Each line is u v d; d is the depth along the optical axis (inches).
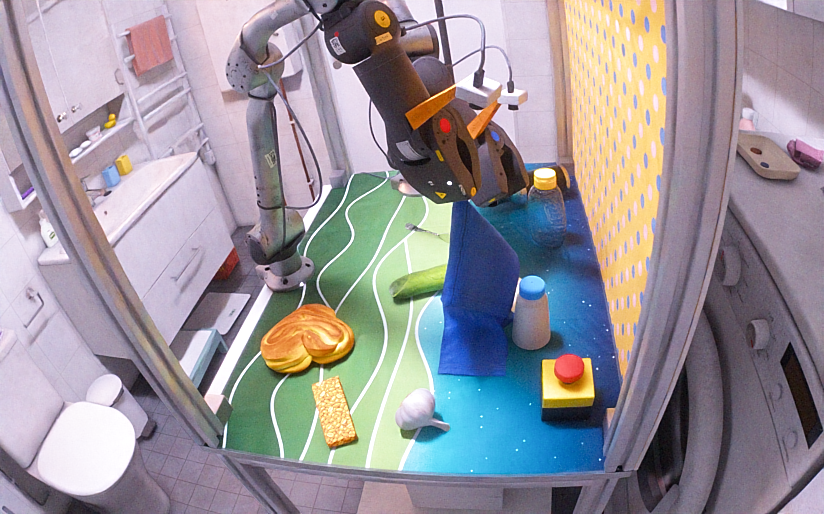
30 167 14.69
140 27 75.29
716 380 20.08
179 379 23.38
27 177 57.36
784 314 14.21
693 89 9.41
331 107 45.66
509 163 31.11
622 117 22.19
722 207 11.15
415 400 24.13
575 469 21.19
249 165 111.65
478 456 23.08
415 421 23.99
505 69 90.61
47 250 61.11
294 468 26.08
